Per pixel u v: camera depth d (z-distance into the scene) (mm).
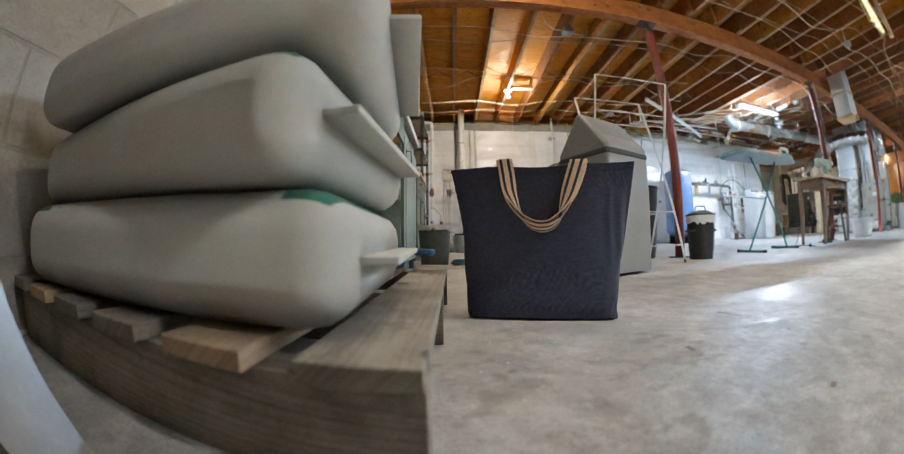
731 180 5860
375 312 353
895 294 229
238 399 211
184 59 253
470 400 366
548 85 5003
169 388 212
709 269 1384
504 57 4196
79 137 259
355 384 191
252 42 260
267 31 257
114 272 228
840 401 127
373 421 208
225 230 236
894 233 1436
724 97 4221
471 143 6200
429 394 225
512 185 817
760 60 2410
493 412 333
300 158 250
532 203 803
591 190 764
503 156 6176
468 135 6220
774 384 236
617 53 3422
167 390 212
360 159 364
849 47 1387
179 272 231
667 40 3230
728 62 2991
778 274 922
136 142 236
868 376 119
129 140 238
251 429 209
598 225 745
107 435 150
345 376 191
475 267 829
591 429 272
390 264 283
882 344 141
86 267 225
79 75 225
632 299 902
